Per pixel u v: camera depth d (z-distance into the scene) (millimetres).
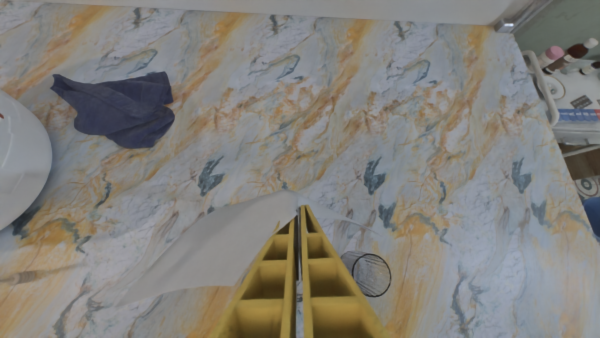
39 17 559
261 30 598
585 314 443
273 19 613
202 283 83
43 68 518
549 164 539
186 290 406
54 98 498
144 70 536
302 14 620
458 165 521
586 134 756
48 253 408
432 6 605
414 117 551
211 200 457
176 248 209
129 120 461
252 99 534
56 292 391
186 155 481
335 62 584
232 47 575
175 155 479
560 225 495
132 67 536
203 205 453
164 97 498
